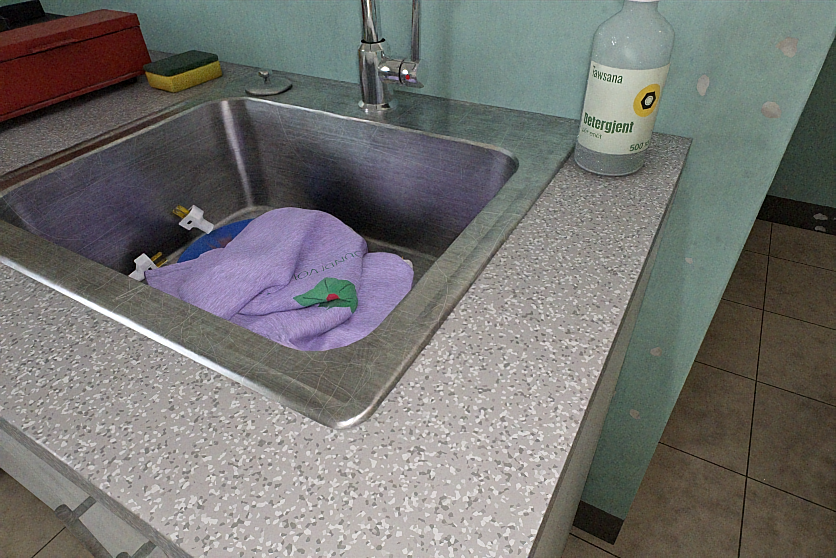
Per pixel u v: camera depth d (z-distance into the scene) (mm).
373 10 618
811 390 1417
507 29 630
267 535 258
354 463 287
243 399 325
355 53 756
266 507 270
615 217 470
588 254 429
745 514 1162
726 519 1155
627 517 1166
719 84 552
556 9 590
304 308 600
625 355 817
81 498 701
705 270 674
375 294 612
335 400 318
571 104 641
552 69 629
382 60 645
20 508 1236
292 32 792
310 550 252
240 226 770
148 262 679
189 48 923
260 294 590
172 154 709
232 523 264
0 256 452
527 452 289
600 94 488
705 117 576
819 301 1690
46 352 363
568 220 469
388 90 673
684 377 784
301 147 740
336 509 267
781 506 1173
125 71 789
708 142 588
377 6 618
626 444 927
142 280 704
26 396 333
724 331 1601
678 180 578
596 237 447
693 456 1277
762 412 1368
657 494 1205
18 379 345
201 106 731
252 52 854
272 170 795
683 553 1102
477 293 396
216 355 350
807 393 1410
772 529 1134
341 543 254
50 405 327
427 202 677
